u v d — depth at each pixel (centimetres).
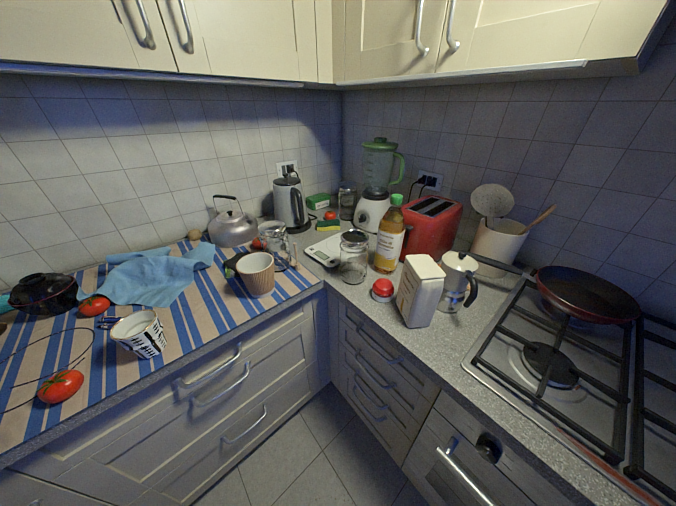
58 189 67.8
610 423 40.3
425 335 56.1
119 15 43.0
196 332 56.4
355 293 68.4
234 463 92.5
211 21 52.0
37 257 70.7
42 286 55.8
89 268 77.9
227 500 93.1
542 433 39.5
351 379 98.2
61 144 64.6
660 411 41.9
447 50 49.0
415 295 51.6
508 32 41.1
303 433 112.2
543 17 37.5
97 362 49.8
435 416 56.5
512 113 69.2
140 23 45.0
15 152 60.2
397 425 80.4
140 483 64.0
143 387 48.5
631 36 32.1
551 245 73.7
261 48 59.7
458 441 53.1
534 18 38.2
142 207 82.6
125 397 46.8
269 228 69.1
